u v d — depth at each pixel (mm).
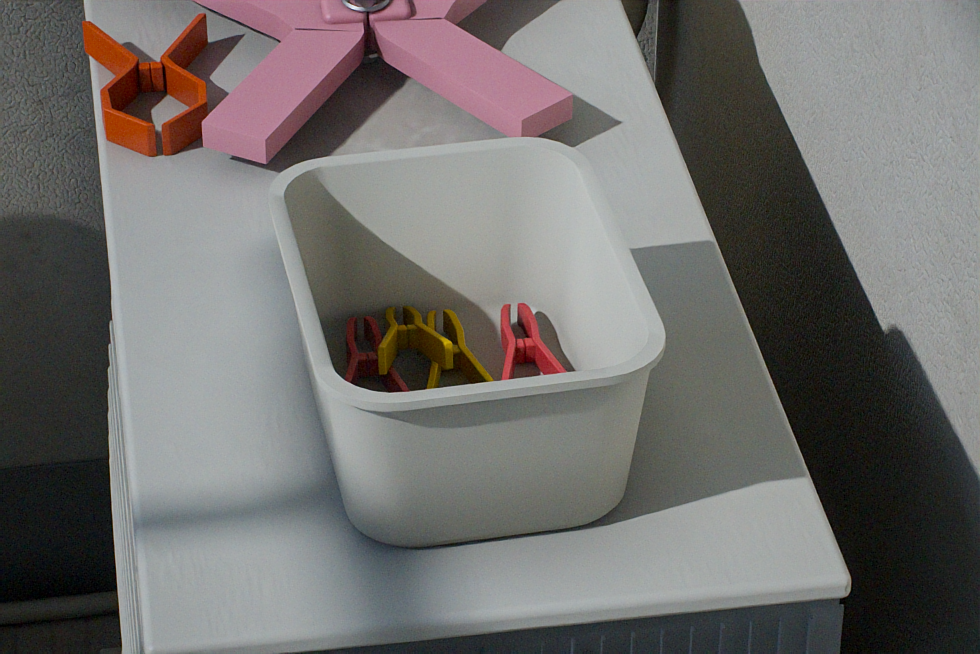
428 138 1463
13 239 2021
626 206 1416
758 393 1292
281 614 1167
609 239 1232
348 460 1175
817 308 1624
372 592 1179
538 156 1295
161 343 1318
